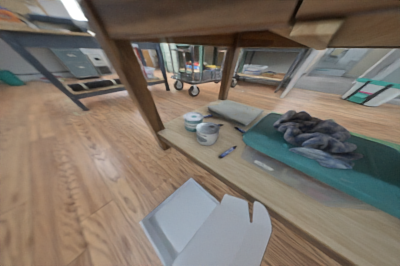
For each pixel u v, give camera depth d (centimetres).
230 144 52.4
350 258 23.9
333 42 25.0
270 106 141.2
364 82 146.9
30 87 188.4
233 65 76.4
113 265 35.4
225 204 41.1
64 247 38.4
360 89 149.9
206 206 49.2
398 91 125.4
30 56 80.2
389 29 10.9
